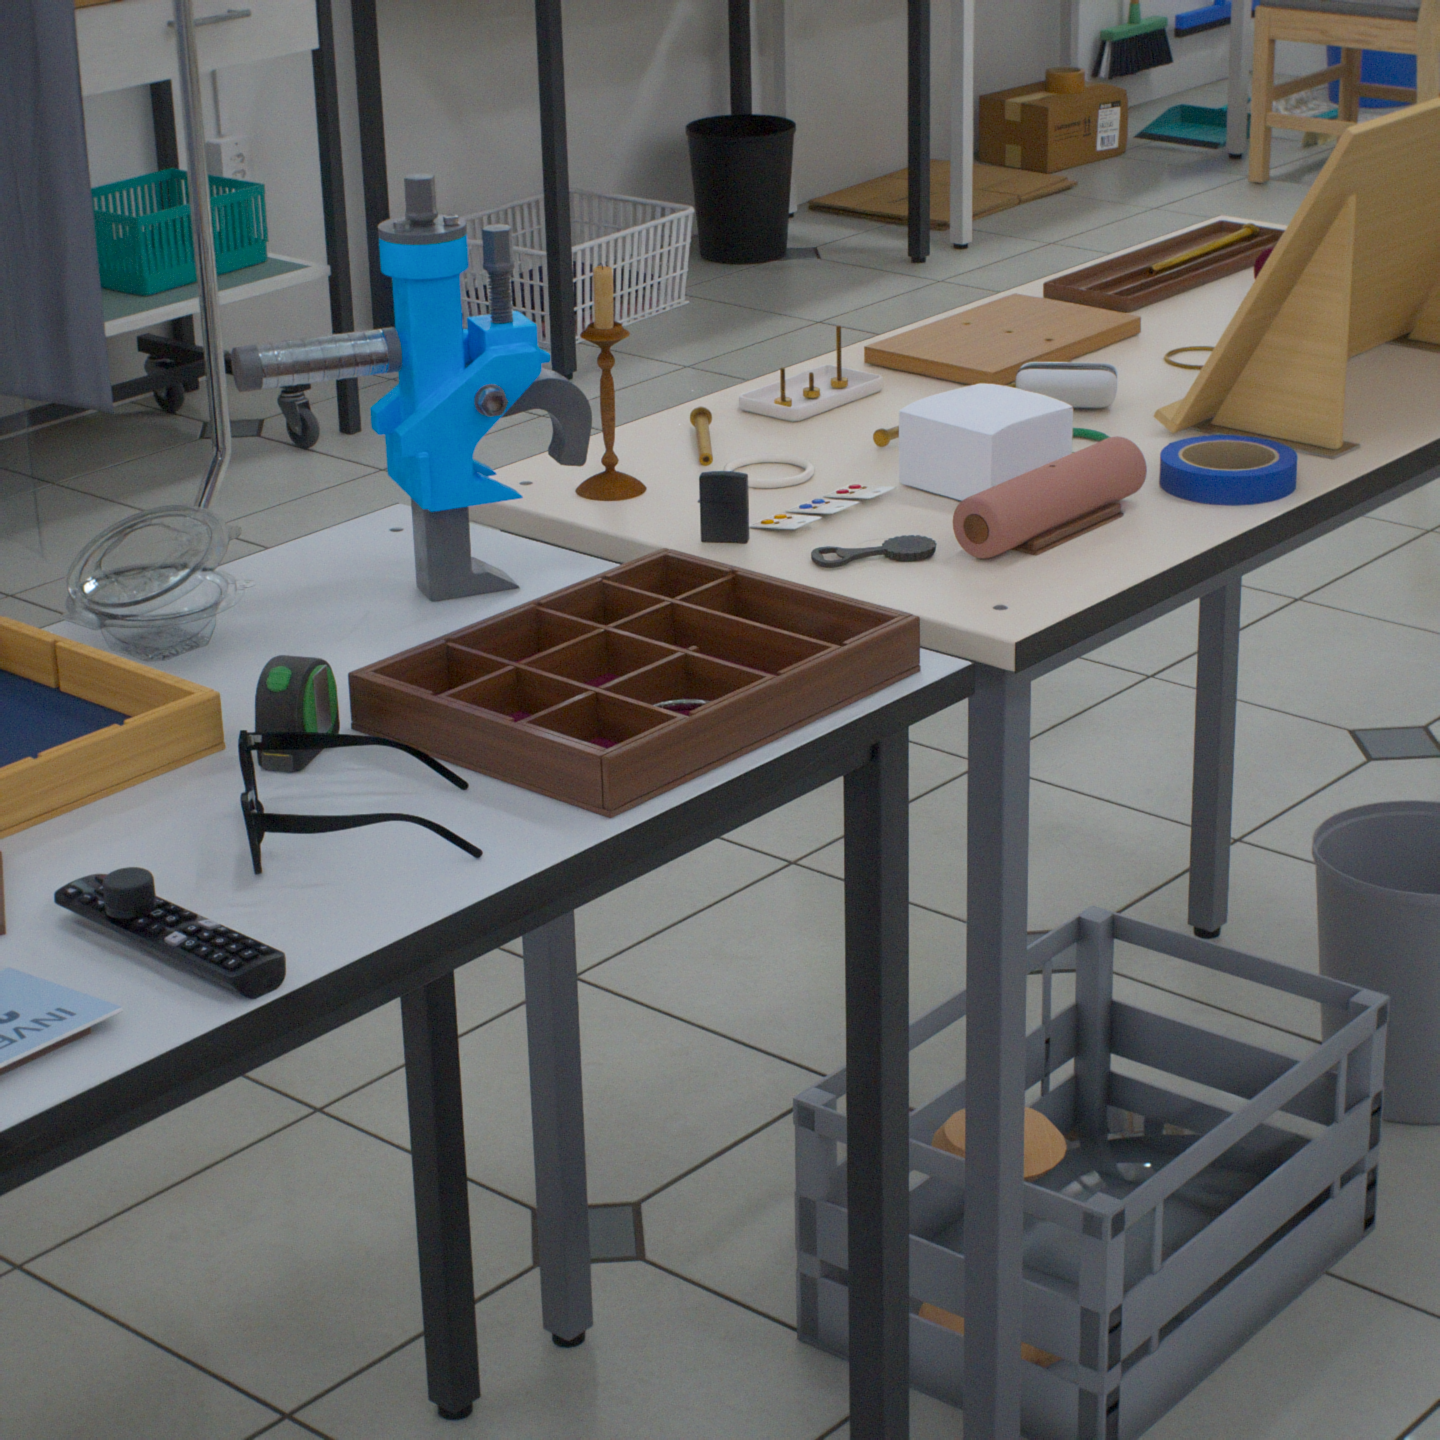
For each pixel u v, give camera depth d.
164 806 2.039
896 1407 2.467
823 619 2.259
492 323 2.340
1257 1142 3.171
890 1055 2.341
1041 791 4.128
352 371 2.301
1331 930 3.276
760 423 2.788
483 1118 3.364
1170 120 7.942
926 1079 3.420
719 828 2.126
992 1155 2.500
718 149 6.640
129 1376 2.933
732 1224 3.154
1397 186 2.675
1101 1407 2.738
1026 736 2.379
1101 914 3.196
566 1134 2.868
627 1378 2.910
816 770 2.128
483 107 6.410
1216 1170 3.217
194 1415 2.872
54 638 2.211
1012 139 7.525
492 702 2.138
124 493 5.386
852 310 6.384
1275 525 2.523
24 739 2.135
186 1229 3.170
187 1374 2.933
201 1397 2.898
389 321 6.252
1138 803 4.085
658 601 2.268
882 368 2.940
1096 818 4.045
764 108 7.077
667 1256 3.102
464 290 6.241
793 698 2.121
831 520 2.538
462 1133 2.757
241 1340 2.984
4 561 5.074
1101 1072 3.253
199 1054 1.750
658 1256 3.102
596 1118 3.358
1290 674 4.489
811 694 2.135
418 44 6.233
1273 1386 2.874
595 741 2.108
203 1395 2.901
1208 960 3.138
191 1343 2.981
